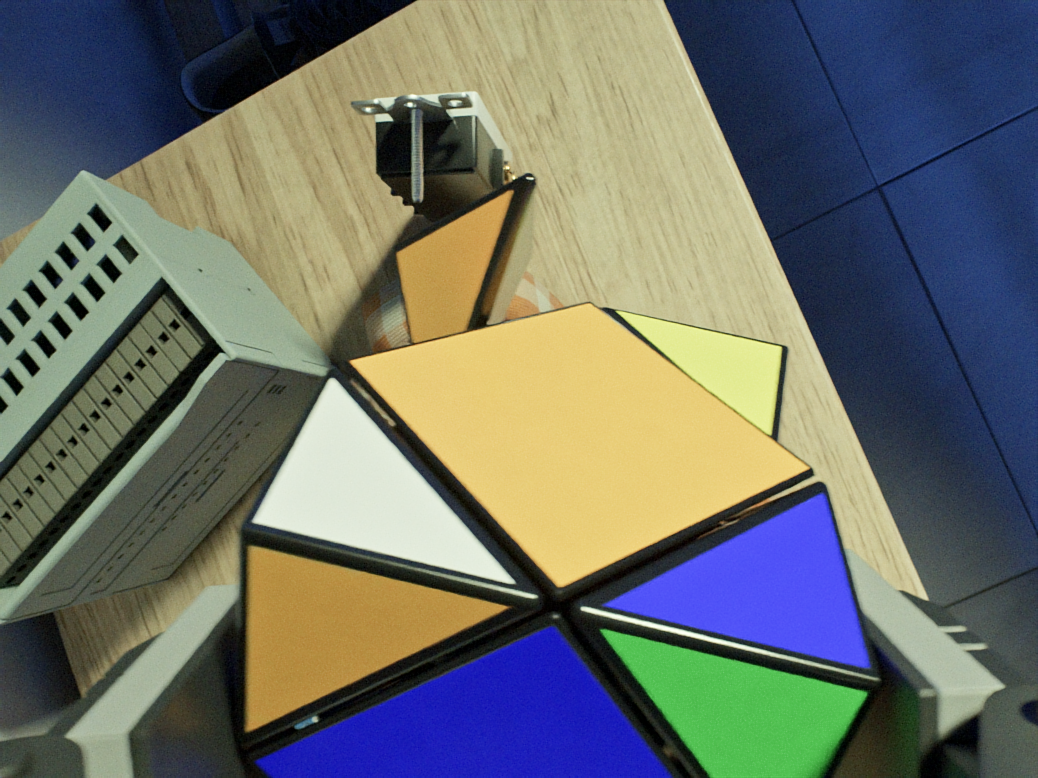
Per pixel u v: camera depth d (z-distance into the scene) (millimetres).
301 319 372
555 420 99
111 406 280
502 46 362
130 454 292
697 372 118
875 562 330
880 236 1097
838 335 1101
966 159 1083
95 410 282
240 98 798
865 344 1095
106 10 754
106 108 678
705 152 347
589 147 354
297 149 375
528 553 82
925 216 1089
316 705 88
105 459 281
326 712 132
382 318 330
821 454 335
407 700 85
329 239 371
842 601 84
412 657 82
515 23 361
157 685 81
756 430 105
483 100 363
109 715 76
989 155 1079
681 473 95
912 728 72
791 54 1124
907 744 73
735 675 78
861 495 332
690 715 81
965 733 71
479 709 85
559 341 113
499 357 108
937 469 1075
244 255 378
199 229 350
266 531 78
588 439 97
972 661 75
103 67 702
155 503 305
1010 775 57
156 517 315
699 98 348
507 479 90
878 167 1100
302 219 374
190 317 277
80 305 294
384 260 367
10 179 518
